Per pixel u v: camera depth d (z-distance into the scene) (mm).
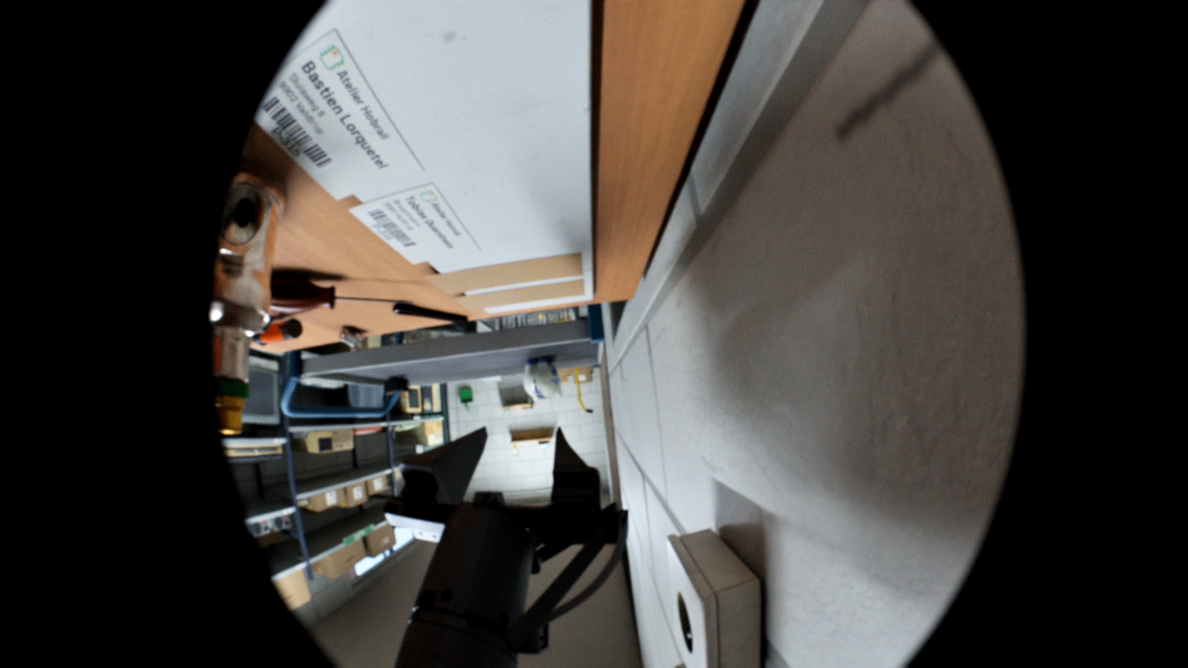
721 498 196
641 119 127
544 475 5012
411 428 3102
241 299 71
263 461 1089
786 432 119
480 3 62
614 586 2324
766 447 136
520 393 5207
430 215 153
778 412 124
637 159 153
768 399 132
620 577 2460
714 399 199
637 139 139
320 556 1213
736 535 172
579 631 1765
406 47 66
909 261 56
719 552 172
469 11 63
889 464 65
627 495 1109
